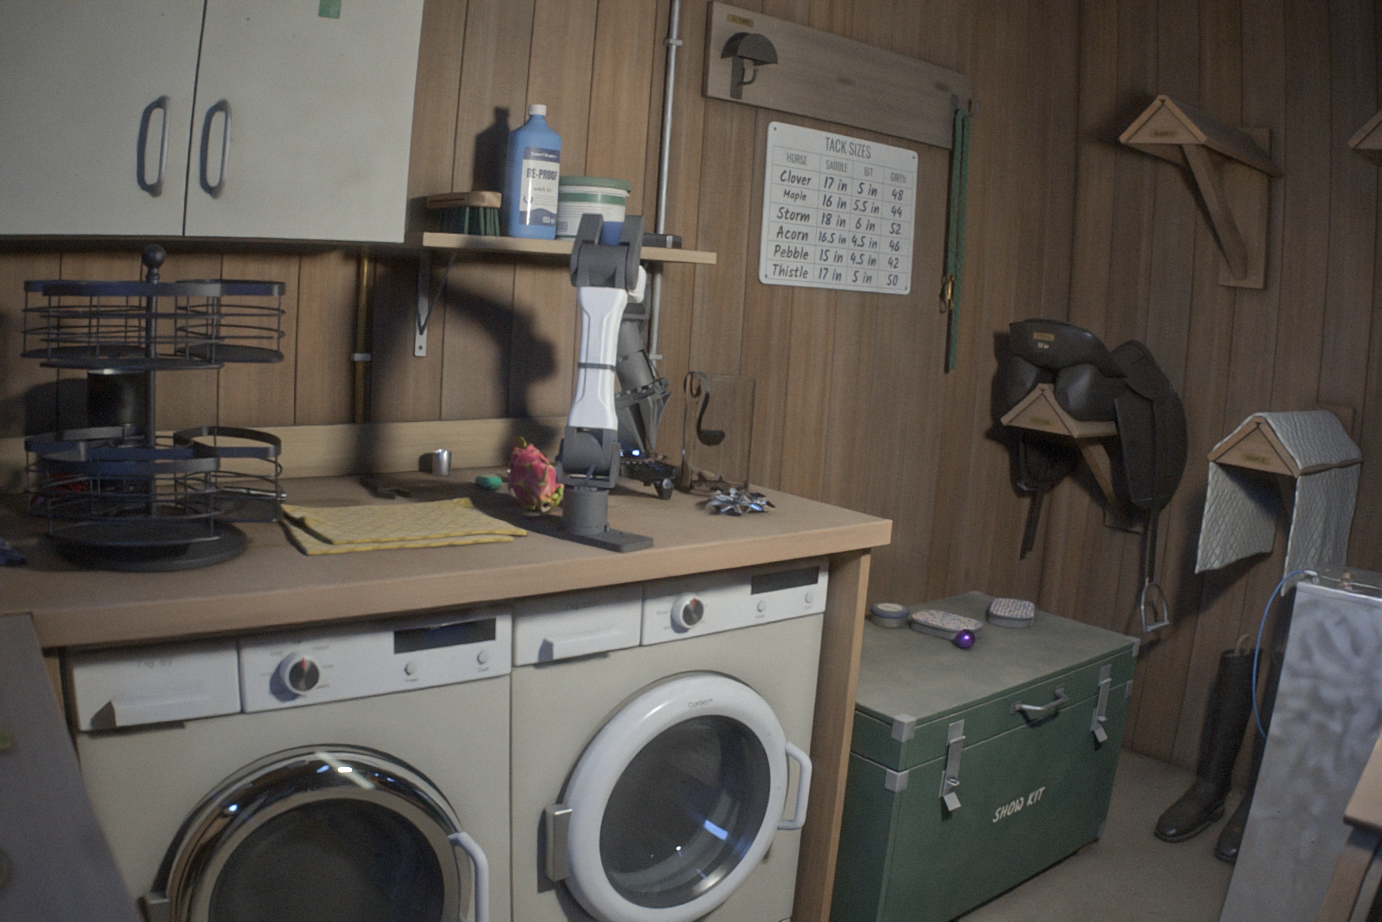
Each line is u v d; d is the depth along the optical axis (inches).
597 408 60.86
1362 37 94.61
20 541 49.53
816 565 72.82
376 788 52.08
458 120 76.57
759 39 88.05
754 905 74.78
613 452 61.17
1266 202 104.90
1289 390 105.58
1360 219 97.58
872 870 77.07
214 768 48.30
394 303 75.84
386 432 76.02
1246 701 99.69
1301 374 104.36
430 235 67.95
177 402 66.90
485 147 78.30
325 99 61.26
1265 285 106.58
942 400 114.59
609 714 64.49
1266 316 107.25
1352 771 67.05
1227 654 103.14
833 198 100.22
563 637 60.50
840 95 98.10
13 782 25.52
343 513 61.34
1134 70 117.33
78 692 43.44
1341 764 67.70
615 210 78.53
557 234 78.44
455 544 57.50
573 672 62.03
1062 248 125.10
